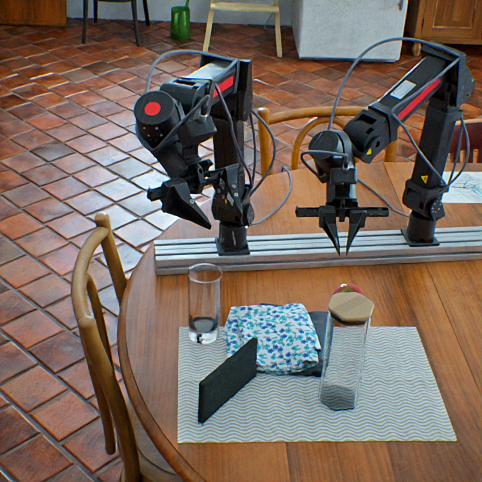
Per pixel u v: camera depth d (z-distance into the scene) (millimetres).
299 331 1643
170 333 1689
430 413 1532
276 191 2198
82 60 4993
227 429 1474
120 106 4481
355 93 4764
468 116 4565
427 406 1546
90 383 2674
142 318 1726
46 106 4424
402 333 1723
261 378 1587
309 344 1615
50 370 2723
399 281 1880
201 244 1894
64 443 2460
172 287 1821
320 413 1517
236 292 1816
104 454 2430
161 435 1461
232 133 1578
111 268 1874
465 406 1553
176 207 1316
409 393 1573
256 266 1882
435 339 1713
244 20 5678
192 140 1270
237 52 5227
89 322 1515
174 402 1525
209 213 2089
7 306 2985
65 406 2584
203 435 1459
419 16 5167
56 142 4078
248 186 1814
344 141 1583
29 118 4296
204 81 1438
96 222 1825
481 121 2558
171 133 1292
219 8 5029
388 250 1915
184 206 1301
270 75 4937
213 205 1787
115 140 4130
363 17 4975
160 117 1284
